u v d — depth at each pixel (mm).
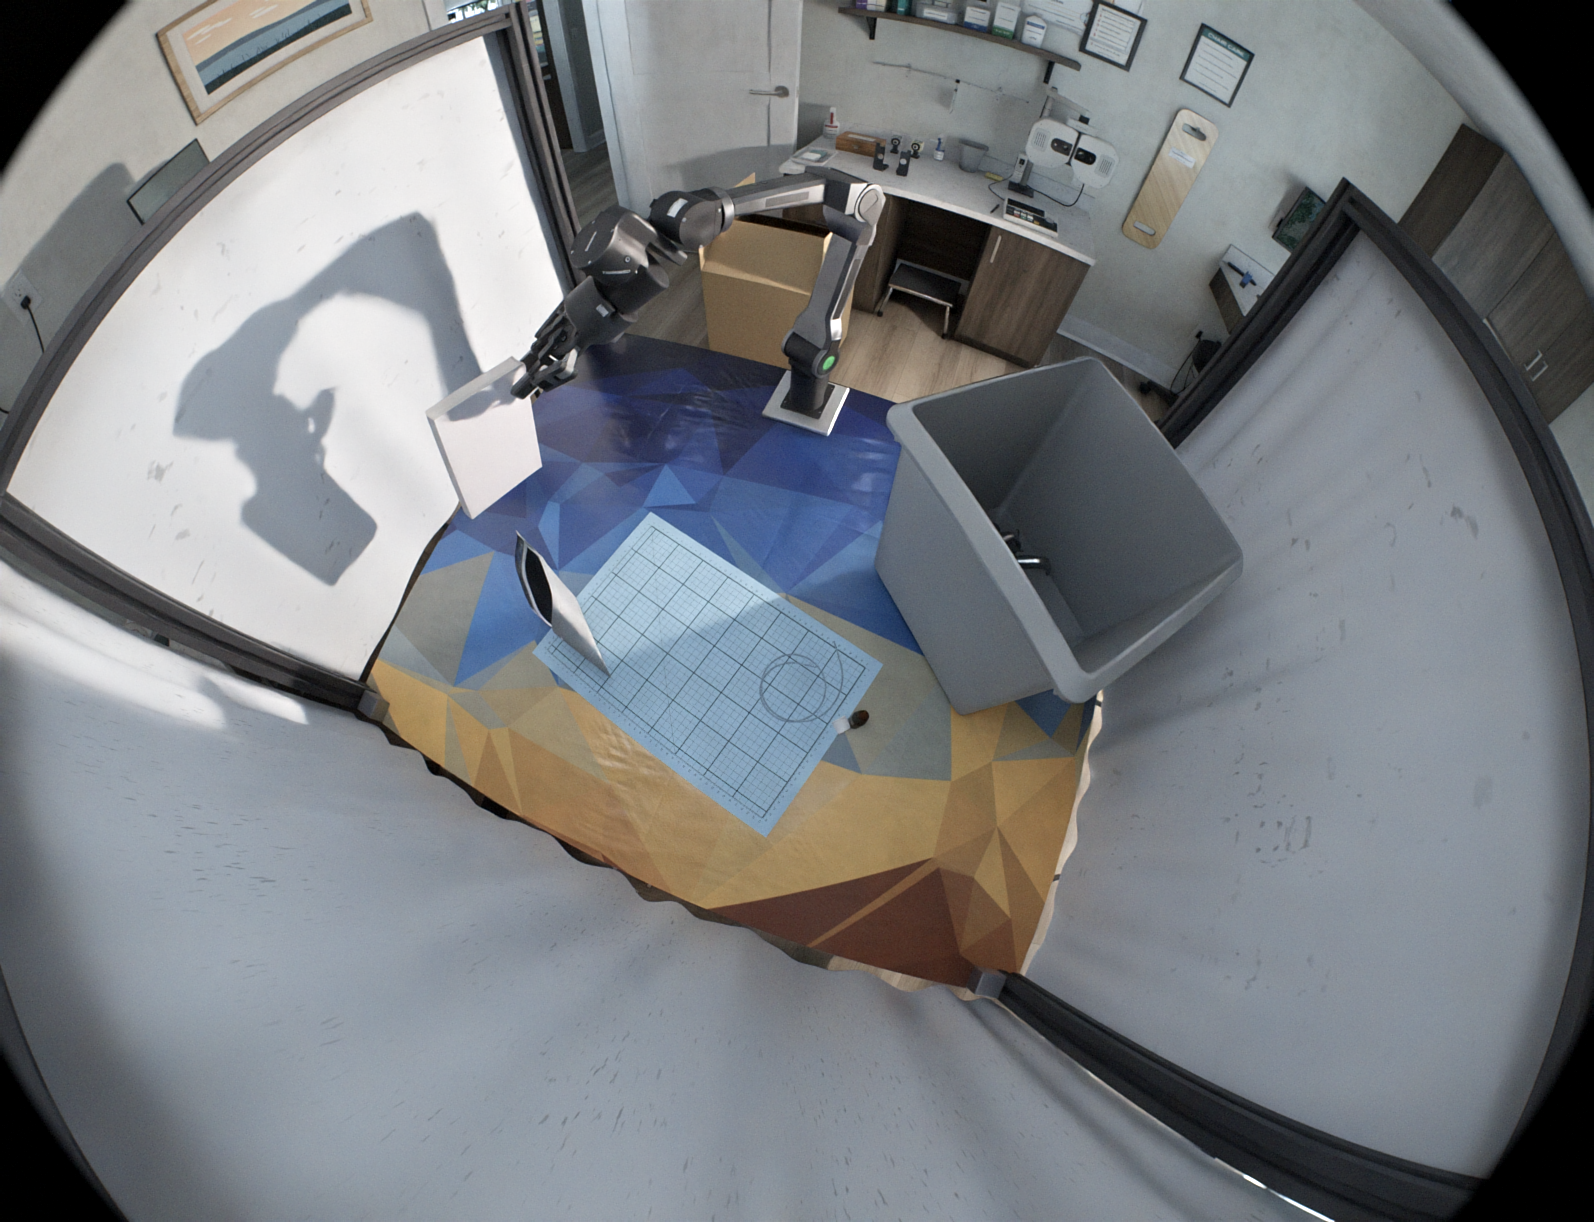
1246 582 453
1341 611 292
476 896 354
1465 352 101
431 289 553
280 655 478
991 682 535
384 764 555
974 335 2019
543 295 792
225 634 378
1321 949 188
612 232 364
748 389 924
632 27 1143
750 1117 208
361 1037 127
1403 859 149
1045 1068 349
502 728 694
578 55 2279
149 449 232
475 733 688
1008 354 2103
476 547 797
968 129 1483
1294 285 330
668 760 687
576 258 381
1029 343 1924
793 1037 353
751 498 838
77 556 148
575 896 467
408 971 195
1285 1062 152
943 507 475
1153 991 348
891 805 676
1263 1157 94
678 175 1926
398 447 637
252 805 226
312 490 506
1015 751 704
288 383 405
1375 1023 99
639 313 2186
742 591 777
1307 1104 106
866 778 689
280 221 267
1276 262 1229
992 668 519
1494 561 113
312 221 311
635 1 1012
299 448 462
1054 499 678
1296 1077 133
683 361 951
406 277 497
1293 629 357
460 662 726
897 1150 200
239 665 407
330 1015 122
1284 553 392
